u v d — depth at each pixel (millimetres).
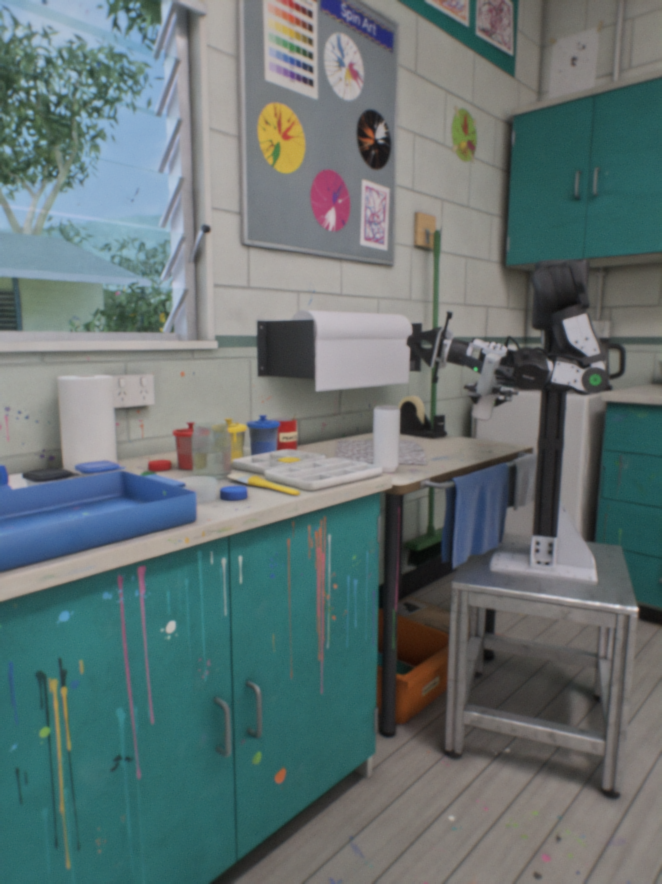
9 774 817
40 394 1357
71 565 825
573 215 2504
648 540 2212
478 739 1620
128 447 1529
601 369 1303
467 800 1406
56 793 869
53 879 881
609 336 2769
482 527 1573
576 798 1412
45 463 1383
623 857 1252
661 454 2149
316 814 1364
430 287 2408
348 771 1382
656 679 1906
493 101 2591
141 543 900
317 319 1720
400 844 1284
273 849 1271
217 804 1099
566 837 1302
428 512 2455
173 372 1600
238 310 1732
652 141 2278
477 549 1581
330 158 1910
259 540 1101
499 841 1292
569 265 1320
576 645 2117
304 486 1196
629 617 1336
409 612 2125
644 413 2171
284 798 1232
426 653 1938
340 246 1988
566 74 2778
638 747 1589
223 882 1194
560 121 2495
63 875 892
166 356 1579
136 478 1117
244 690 1116
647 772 1497
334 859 1247
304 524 1183
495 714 1501
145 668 955
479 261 2656
